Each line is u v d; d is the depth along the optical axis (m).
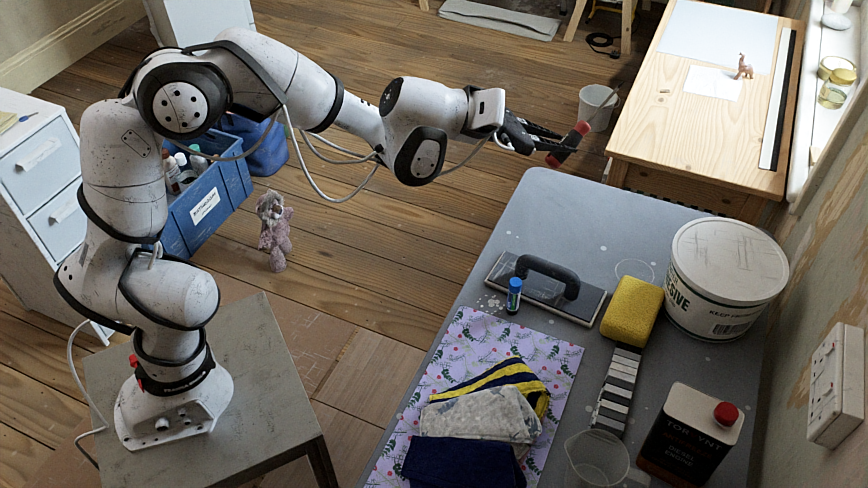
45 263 1.899
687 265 1.203
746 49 1.998
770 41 2.029
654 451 1.040
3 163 1.642
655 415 1.165
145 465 1.178
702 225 1.273
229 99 0.901
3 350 2.182
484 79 3.269
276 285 2.367
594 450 1.121
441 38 3.543
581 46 3.479
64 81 3.276
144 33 3.594
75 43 3.365
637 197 1.553
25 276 2.058
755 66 1.933
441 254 2.467
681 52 1.988
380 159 1.228
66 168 1.821
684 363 1.239
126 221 0.928
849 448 0.809
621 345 1.246
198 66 0.866
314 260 2.449
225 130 2.629
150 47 3.493
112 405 1.261
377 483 1.081
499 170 2.795
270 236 2.254
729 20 2.119
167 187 2.722
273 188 2.727
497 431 1.069
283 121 0.984
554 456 1.114
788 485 0.980
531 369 1.228
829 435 0.838
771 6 3.554
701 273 1.190
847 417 0.801
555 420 1.156
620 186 1.778
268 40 0.939
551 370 1.226
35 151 1.704
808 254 1.290
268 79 0.918
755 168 1.622
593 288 1.342
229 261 2.448
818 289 1.150
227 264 2.438
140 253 1.004
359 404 2.035
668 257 1.422
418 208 2.638
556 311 1.310
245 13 2.858
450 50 3.458
